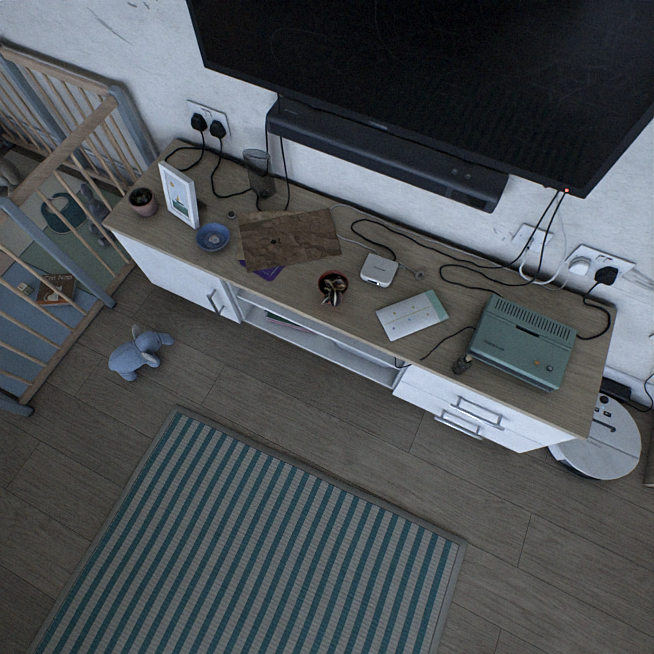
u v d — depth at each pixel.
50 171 1.291
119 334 1.761
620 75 0.673
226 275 1.300
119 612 1.366
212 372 1.695
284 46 0.900
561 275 1.268
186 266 1.383
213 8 0.900
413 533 1.459
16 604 1.379
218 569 1.415
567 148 0.812
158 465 1.548
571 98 0.734
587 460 1.484
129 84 1.418
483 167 1.049
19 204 1.244
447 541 1.450
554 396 1.150
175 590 1.391
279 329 1.654
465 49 0.743
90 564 1.420
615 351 1.464
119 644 1.332
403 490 1.519
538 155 0.851
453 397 1.303
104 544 1.444
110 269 1.710
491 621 1.362
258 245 1.338
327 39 0.843
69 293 1.802
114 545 1.443
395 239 1.355
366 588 1.394
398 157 1.062
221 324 1.780
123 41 1.260
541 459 1.563
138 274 1.877
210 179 1.452
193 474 1.535
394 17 0.751
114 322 1.783
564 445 1.504
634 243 1.058
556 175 0.871
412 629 1.349
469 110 0.836
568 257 1.187
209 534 1.457
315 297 1.270
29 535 1.459
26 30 1.421
